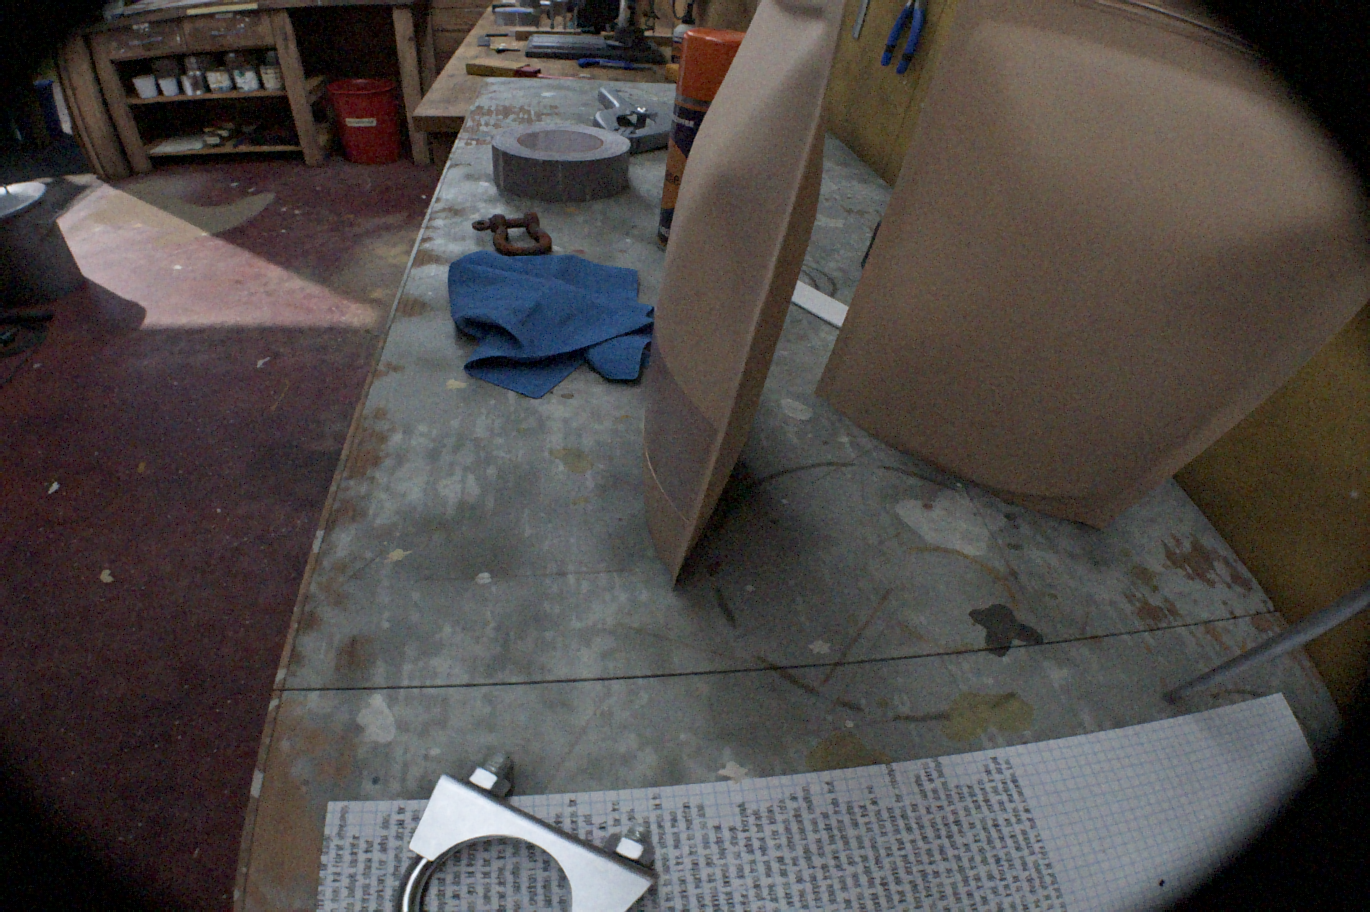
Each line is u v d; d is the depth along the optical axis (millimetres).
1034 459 331
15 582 1208
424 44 2941
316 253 2313
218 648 1166
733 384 197
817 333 481
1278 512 322
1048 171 244
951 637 295
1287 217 202
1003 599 313
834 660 282
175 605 1222
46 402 1620
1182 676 284
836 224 638
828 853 220
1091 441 305
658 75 1428
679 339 222
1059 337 279
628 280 505
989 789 241
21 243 1791
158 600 1226
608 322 444
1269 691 278
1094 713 268
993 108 248
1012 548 338
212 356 1820
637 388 415
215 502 1426
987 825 230
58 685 1062
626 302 477
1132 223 235
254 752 1029
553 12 1630
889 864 218
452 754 238
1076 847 223
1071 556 337
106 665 1108
